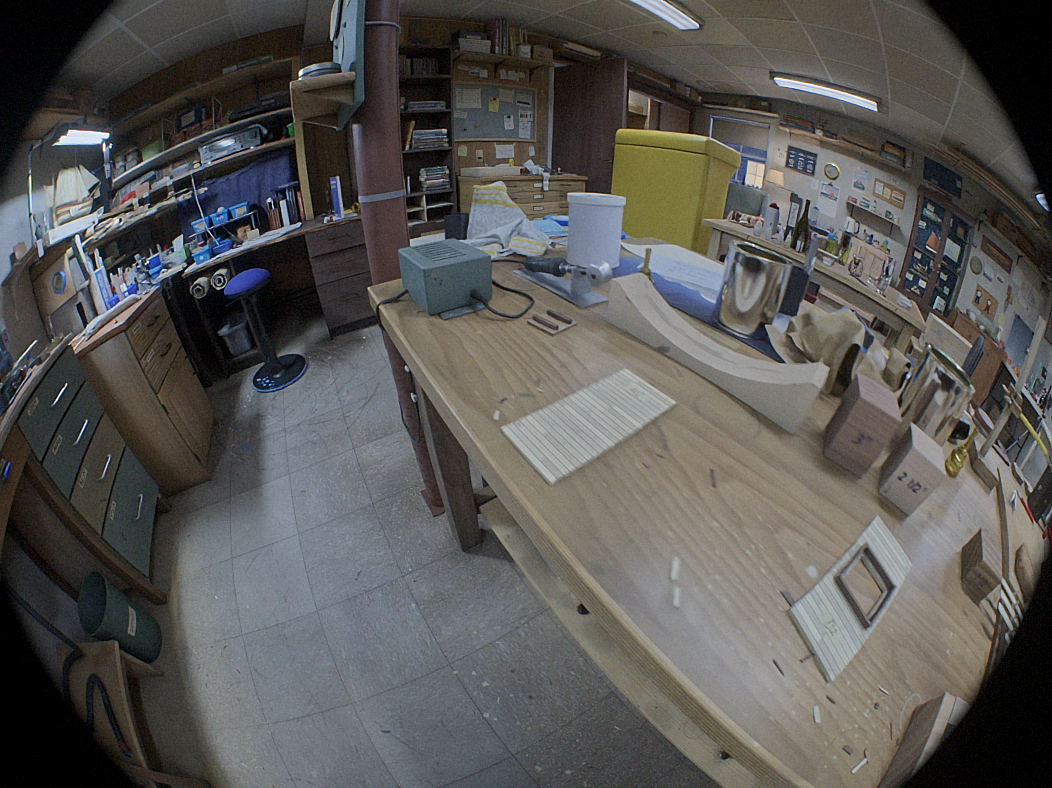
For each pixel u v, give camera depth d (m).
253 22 0.854
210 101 1.154
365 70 0.379
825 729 0.063
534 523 0.219
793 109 2.448
